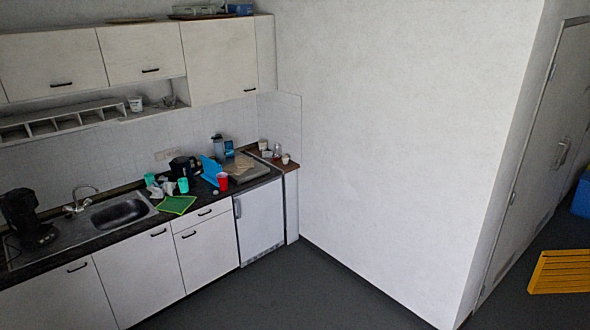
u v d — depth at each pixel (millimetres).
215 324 2602
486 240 2158
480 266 2291
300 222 3379
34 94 1867
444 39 1797
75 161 2408
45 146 2259
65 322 2146
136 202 2606
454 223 2097
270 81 2897
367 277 2877
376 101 2246
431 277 2364
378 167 2411
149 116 2350
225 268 2918
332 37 2352
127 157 2640
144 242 2327
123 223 2571
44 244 2134
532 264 3119
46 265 1963
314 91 2652
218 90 2600
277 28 2741
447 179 2040
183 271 2631
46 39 1822
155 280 2489
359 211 2697
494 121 1740
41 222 2335
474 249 2050
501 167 1833
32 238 2128
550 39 1661
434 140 2023
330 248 3141
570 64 2041
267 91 2912
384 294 2775
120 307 2371
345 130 2536
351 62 2299
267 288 2912
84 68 1981
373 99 2259
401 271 2560
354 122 2446
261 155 3245
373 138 2362
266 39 2733
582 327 2530
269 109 3159
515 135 1807
